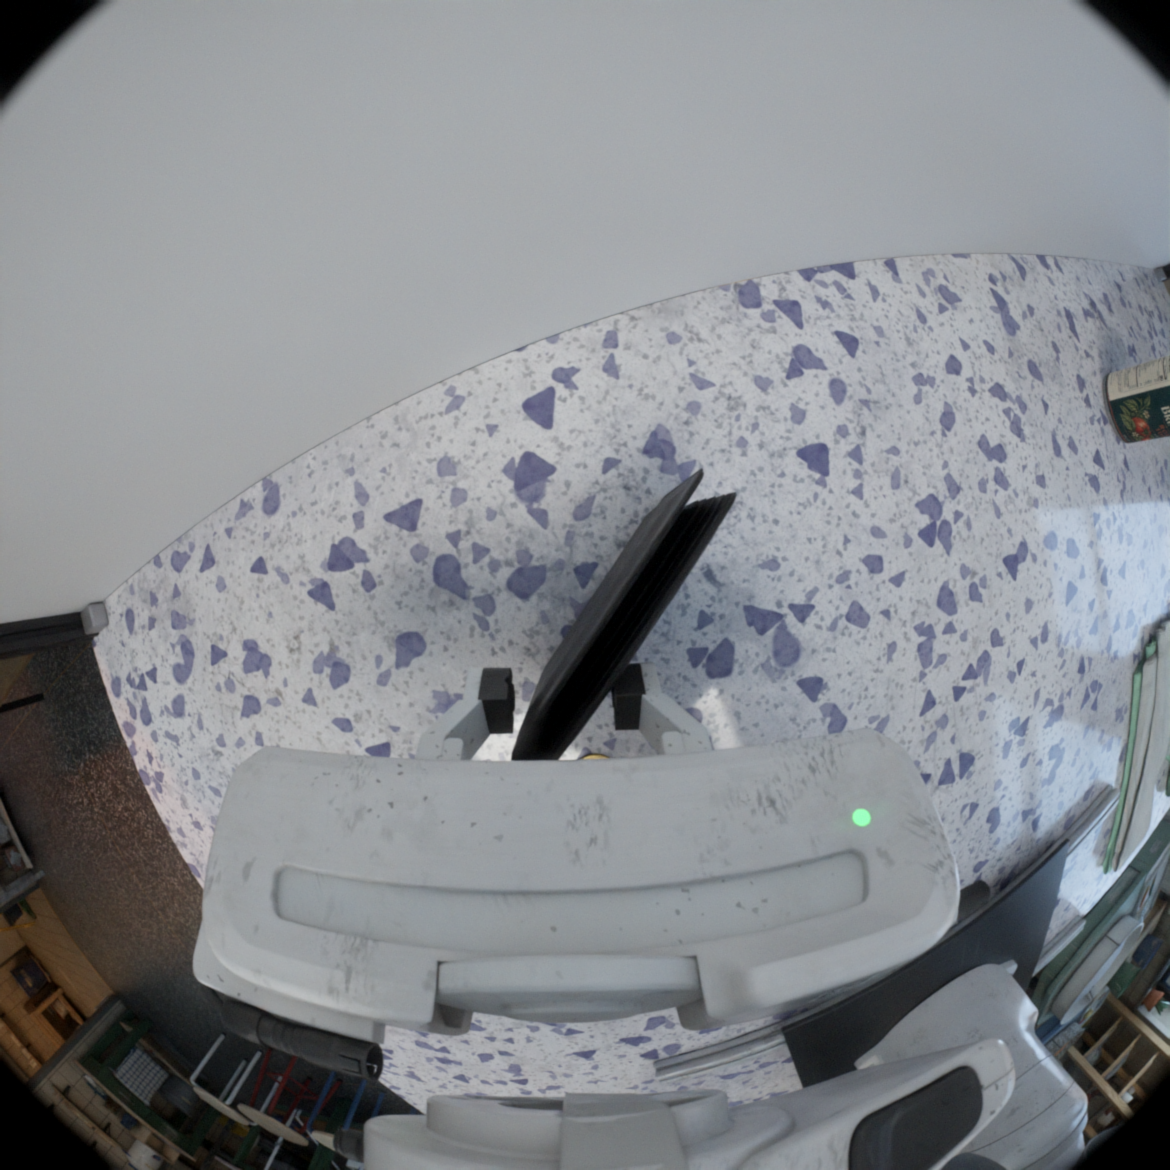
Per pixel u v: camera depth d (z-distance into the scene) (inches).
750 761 4.78
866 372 9.16
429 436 9.18
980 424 9.22
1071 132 2.32
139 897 40.29
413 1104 10.43
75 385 3.03
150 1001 42.47
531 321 8.13
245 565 9.27
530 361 9.12
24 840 40.45
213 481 7.85
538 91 2.93
